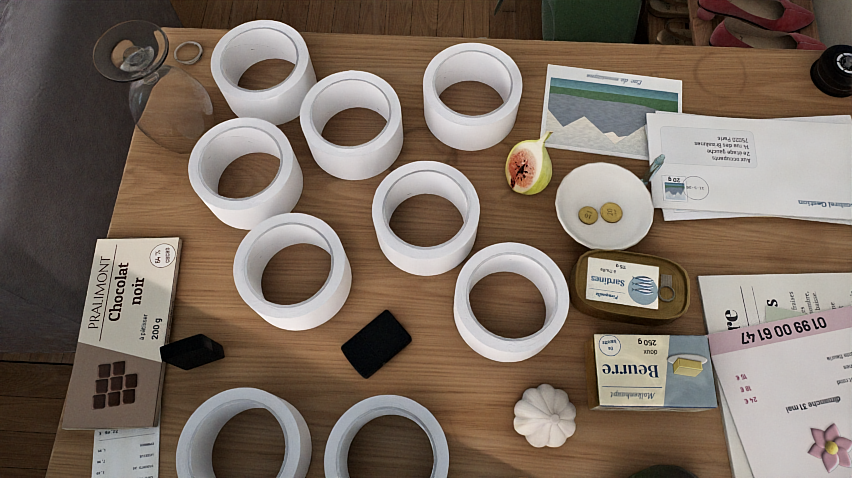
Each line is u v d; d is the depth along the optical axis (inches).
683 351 20.50
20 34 33.70
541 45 26.93
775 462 20.38
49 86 33.24
